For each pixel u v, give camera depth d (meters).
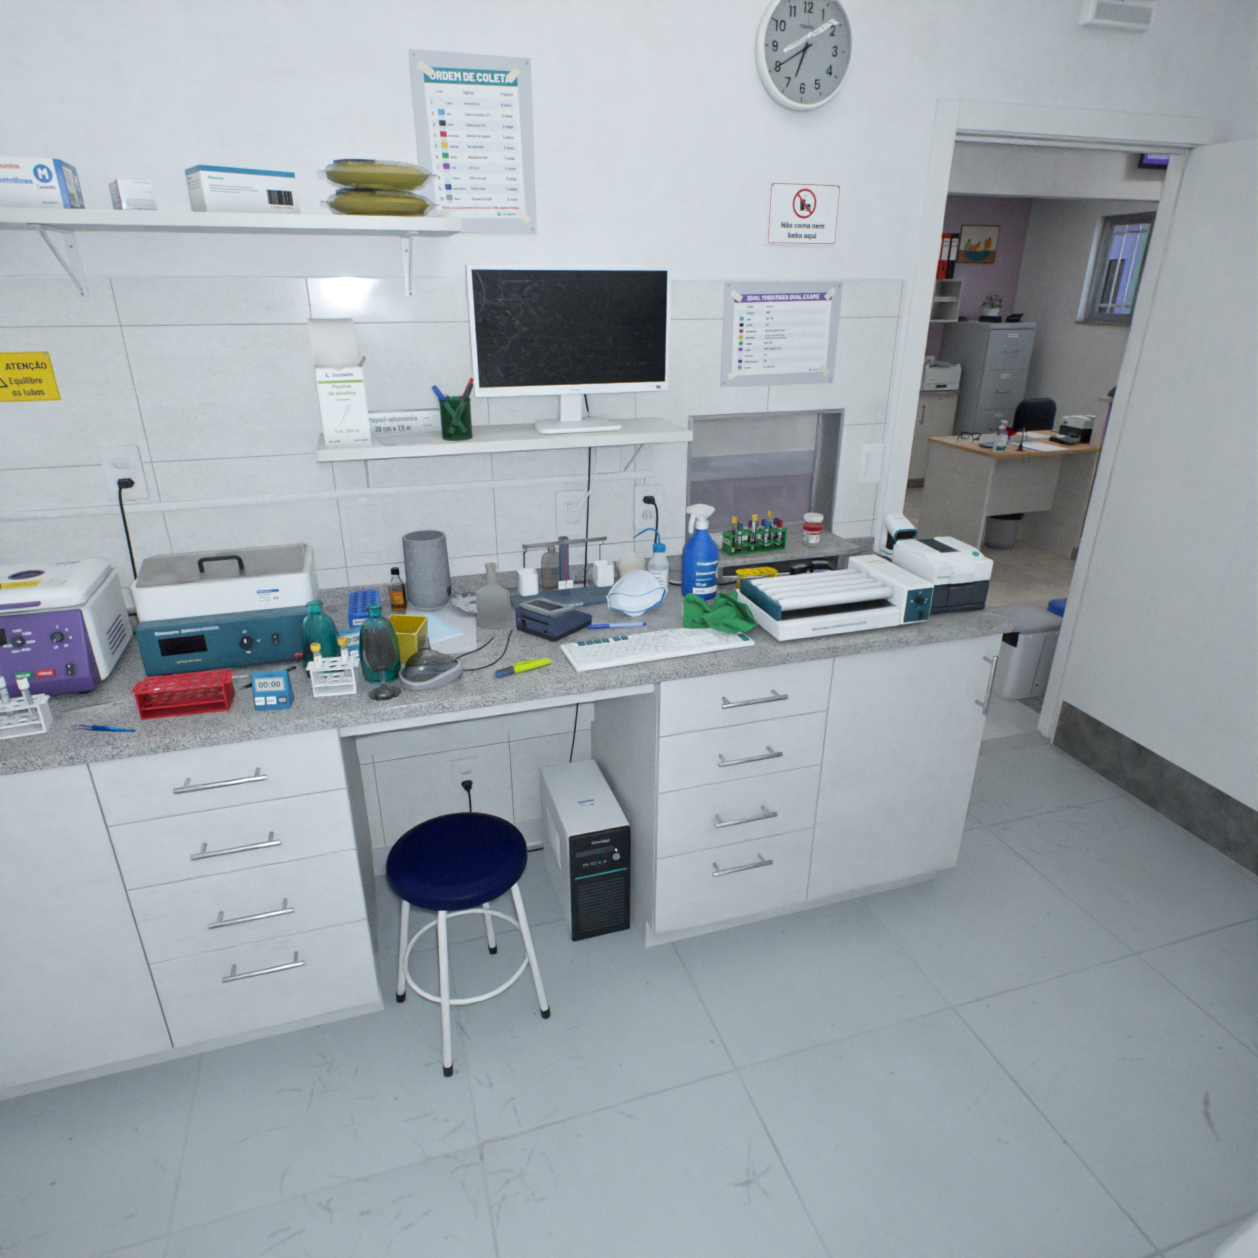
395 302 1.953
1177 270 2.525
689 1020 2.030
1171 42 2.296
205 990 1.801
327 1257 1.535
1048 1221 1.595
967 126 2.198
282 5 1.683
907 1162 1.702
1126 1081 1.876
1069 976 2.161
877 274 2.294
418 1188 1.652
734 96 2.008
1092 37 2.223
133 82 1.659
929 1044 1.967
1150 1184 1.660
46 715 1.566
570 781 2.366
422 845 1.876
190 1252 1.543
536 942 2.271
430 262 1.945
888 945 2.262
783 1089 1.856
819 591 2.007
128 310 1.800
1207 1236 1.570
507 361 1.955
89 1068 1.787
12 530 1.893
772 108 2.045
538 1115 1.798
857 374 2.391
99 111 1.660
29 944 1.638
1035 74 2.214
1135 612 2.809
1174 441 2.601
